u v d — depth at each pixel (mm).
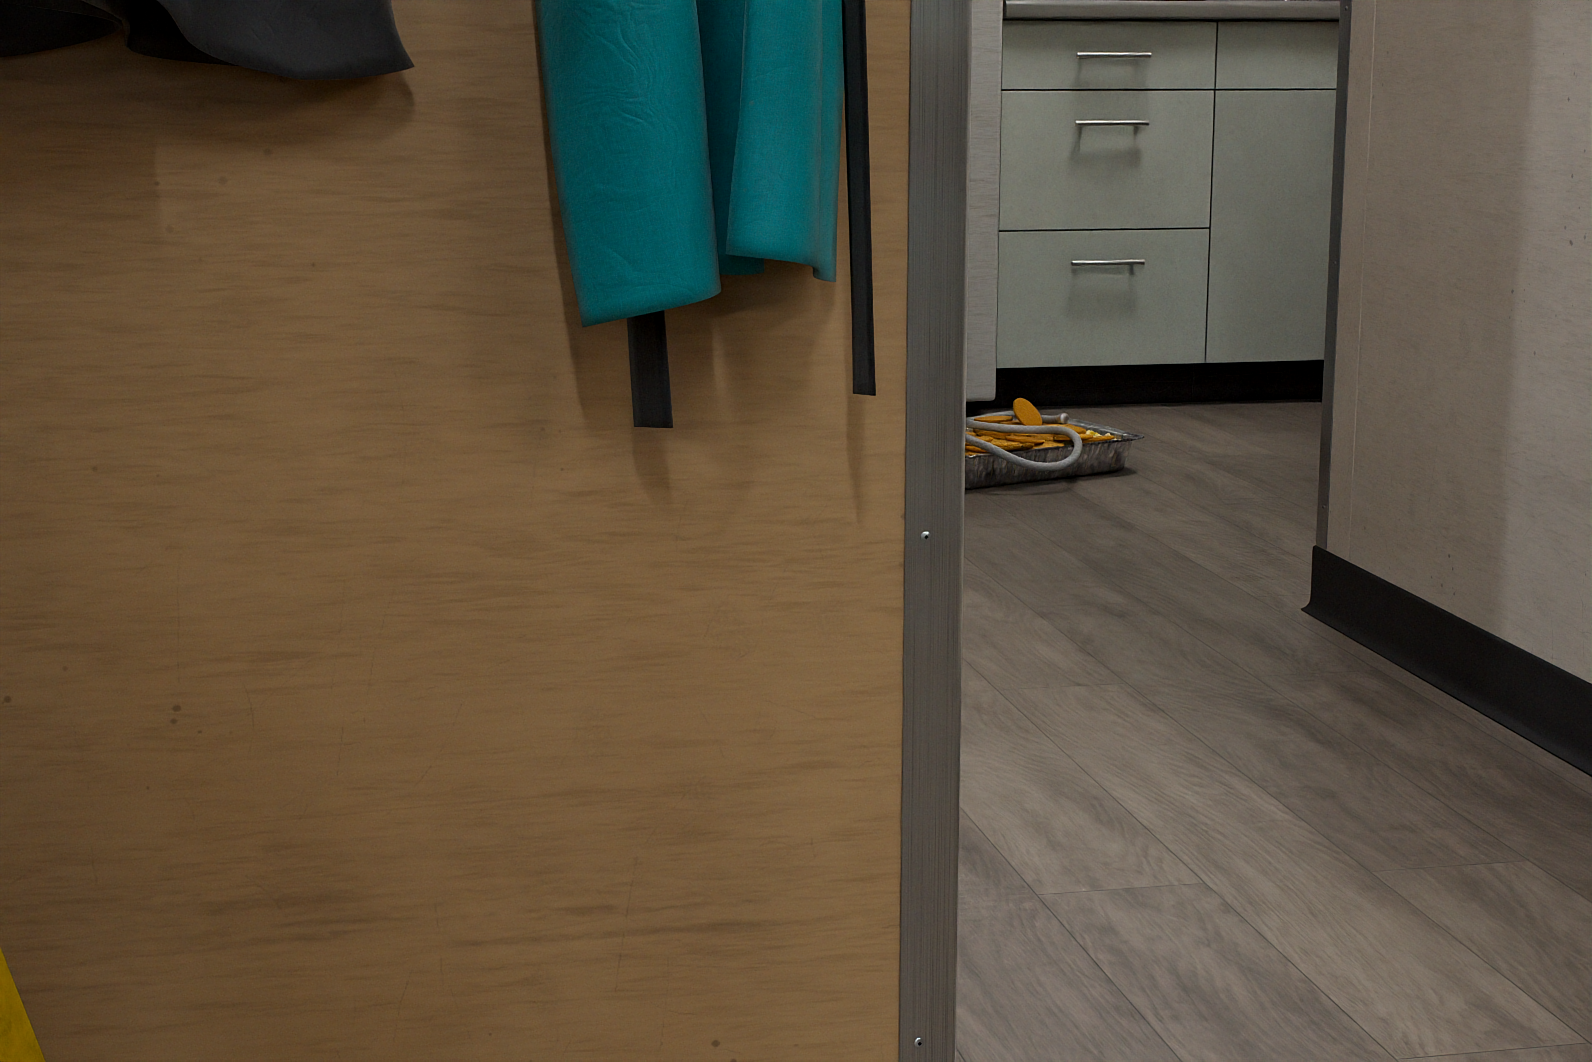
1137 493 4665
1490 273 3136
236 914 1615
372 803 1619
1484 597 3185
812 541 1645
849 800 1686
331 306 1551
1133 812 2771
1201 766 2945
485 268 1566
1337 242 3585
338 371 1560
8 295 1510
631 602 1628
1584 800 2820
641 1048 1691
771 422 1623
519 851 1646
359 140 1535
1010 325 5595
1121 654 3469
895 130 1602
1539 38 2992
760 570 1642
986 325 5497
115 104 1501
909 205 1612
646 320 1541
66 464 1537
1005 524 4371
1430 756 2988
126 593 1560
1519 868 2591
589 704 1636
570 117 1481
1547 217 2989
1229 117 5605
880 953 1713
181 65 1505
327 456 1569
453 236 1558
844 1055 1723
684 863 1671
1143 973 2300
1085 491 4684
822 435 1632
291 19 1457
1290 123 5637
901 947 1714
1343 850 2646
